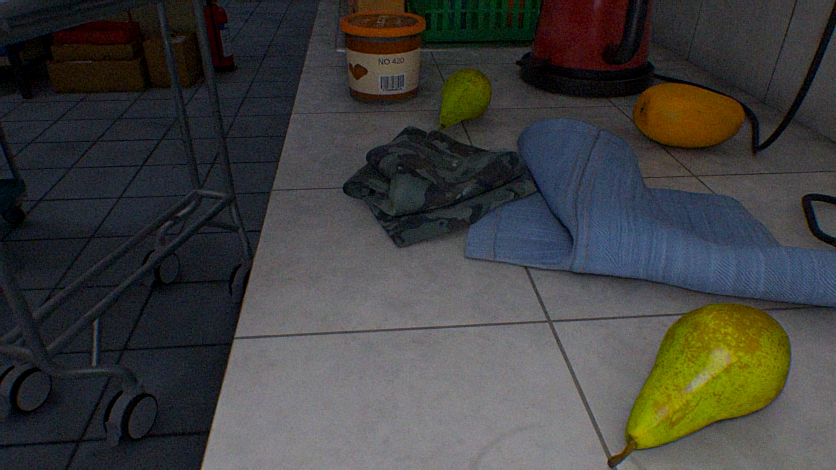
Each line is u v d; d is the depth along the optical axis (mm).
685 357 292
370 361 347
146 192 2363
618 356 352
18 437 1337
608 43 736
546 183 479
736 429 306
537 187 534
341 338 364
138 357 1560
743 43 785
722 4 827
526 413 314
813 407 319
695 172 572
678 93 592
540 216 486
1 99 3308
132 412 1283
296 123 675
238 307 1743
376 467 285
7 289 1073
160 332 1645
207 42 1532
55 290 1806
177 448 1315
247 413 313
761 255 384
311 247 452
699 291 400
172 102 3288
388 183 521
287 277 418
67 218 2181
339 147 617
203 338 1626
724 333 285
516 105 734
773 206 514
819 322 380
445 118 627
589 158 484
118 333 1640
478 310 388
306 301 395
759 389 280
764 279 380
